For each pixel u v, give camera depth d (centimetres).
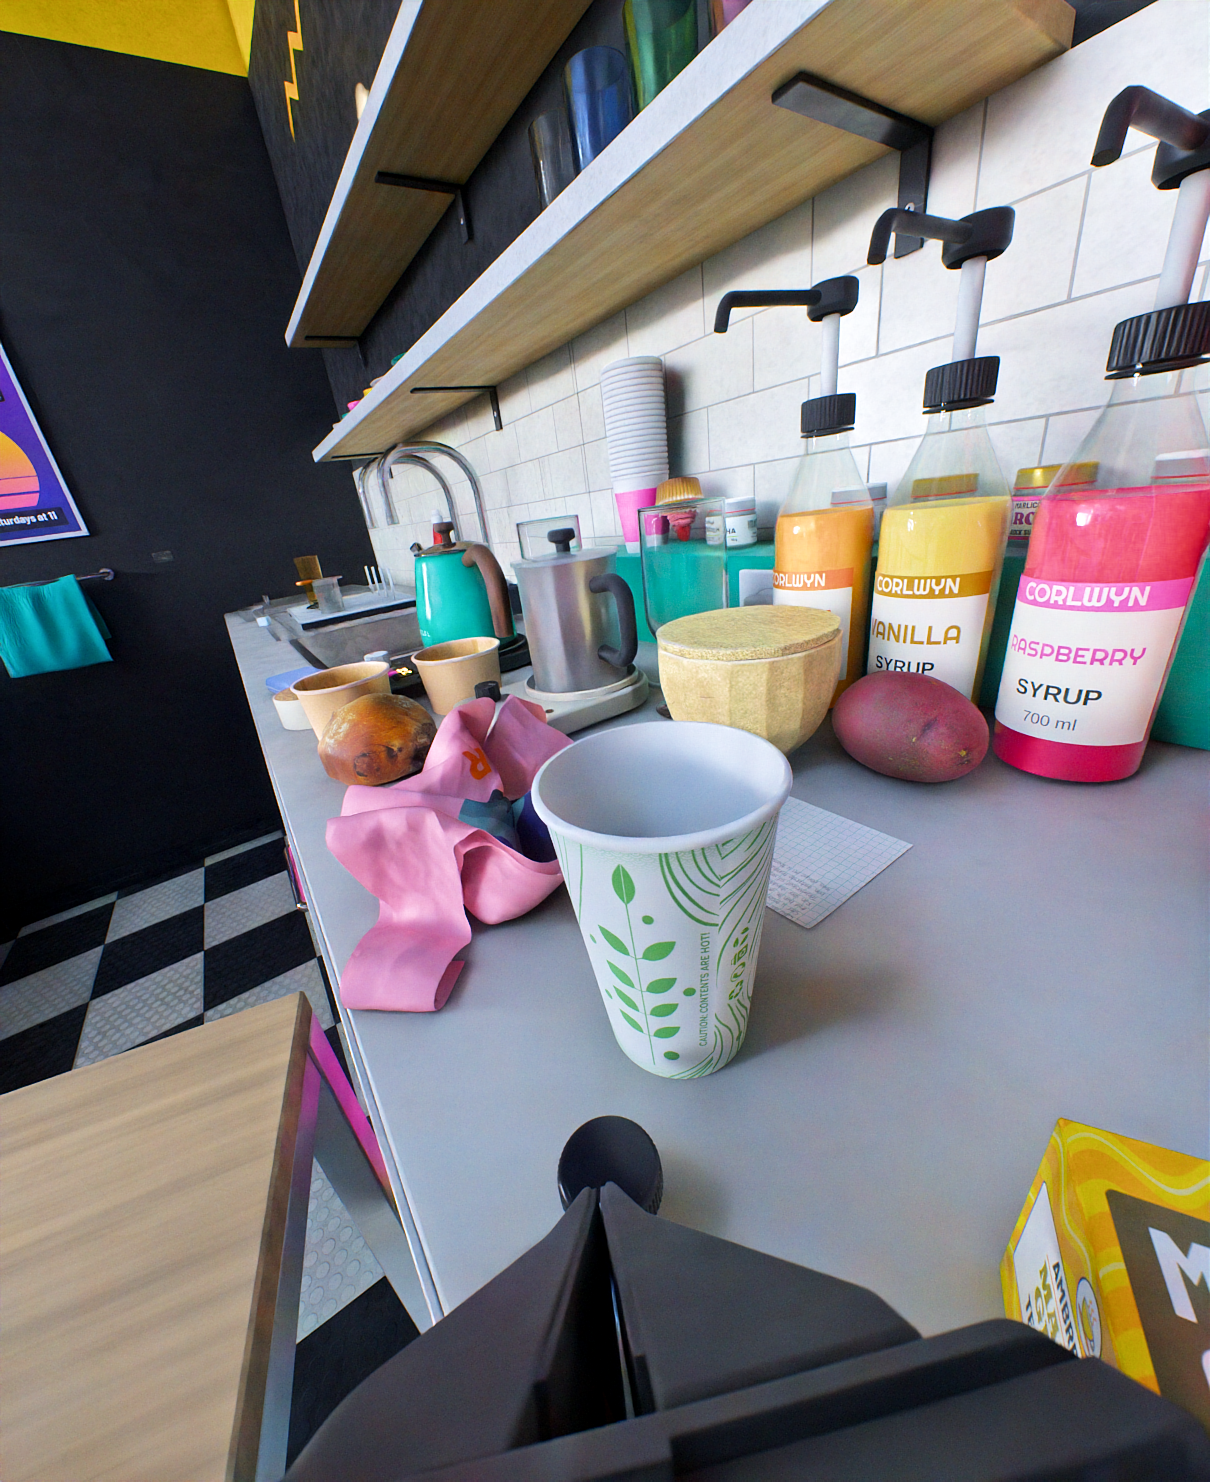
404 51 65.9
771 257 56.0
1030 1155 15.6
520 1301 6.0
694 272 63.9
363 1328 83.6
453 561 66.6
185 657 201.7
